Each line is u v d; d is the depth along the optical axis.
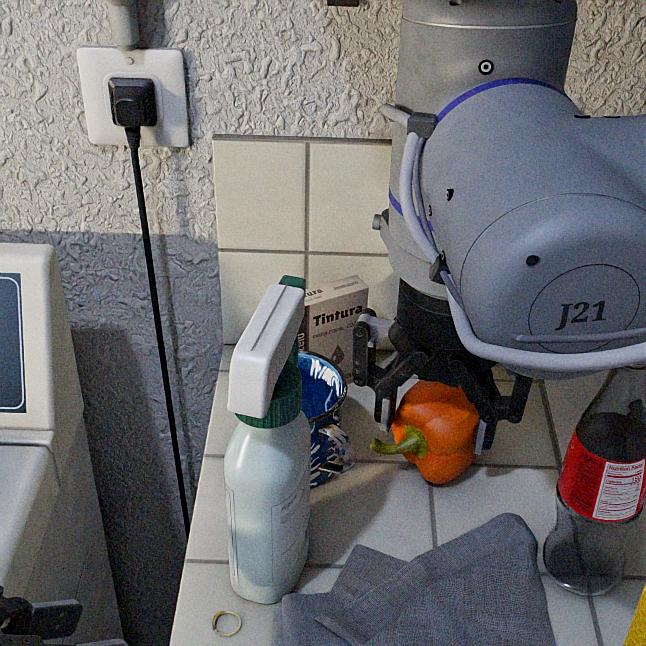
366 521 0.744
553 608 0.683
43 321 0.766
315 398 0.807
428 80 0.537
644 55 0.740
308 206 0.819
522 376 0.682
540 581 0.697
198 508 0.752
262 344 0.561
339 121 0.783
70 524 0.855
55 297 0.778
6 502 0.728
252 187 0.810
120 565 1.145
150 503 1.076
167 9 0.731
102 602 0.988
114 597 1.044
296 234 0.837
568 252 0.410
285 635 0.642
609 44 0.736
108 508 1.083
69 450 0.836
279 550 0.646
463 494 0.769
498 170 0.450
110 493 1.068
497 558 0.700
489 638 0.657
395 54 0.747
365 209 0.819
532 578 0.692
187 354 0.940
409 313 0.660
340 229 0.832
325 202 0.816
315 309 0.800
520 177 0.437
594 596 0.692
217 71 0.760
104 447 1.024
